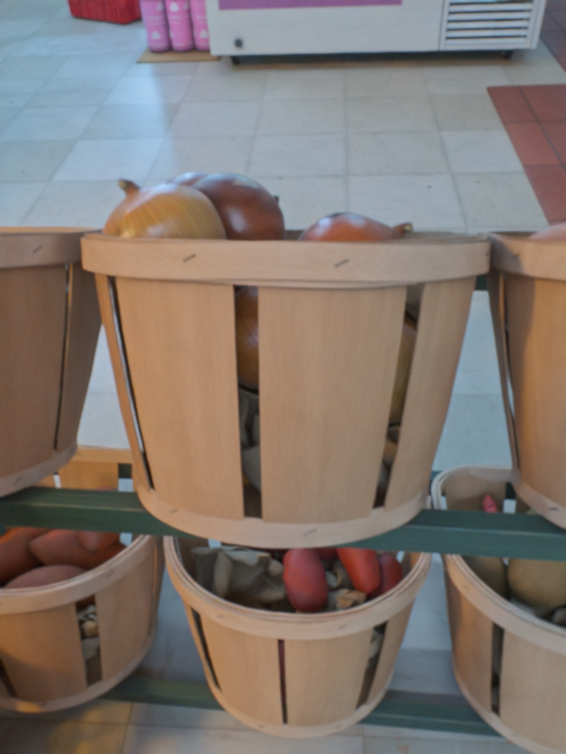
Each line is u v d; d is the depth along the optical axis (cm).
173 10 270.3
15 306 48.4
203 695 80.0
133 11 321.0
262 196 50.8
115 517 53.3
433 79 245.1
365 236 48.4
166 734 83.0
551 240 43.1
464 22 242.9
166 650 90.9
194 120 228.3
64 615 70.2
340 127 217.5
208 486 44.1
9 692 79.0
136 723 84.1
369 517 45.6
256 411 50.4
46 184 198.1
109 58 283.6
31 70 277.2
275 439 41.6
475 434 116.7
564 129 205.0
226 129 221.2
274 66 264.9
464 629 72.9
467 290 45.3
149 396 44.1
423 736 81.3
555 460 46.9
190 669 88.8
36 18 337.9
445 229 167.5
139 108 239.2
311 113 227.4
